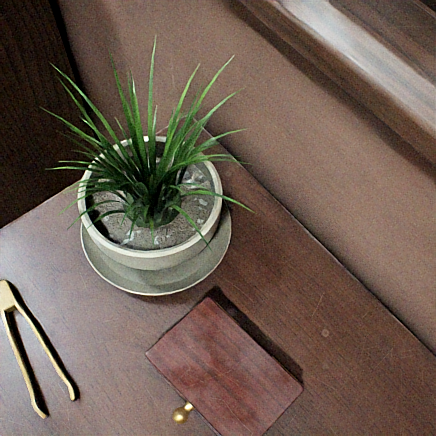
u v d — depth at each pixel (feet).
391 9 1.016
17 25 2.370
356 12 1.008
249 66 1.453
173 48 1.770
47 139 3.115
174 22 1.648
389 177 1.257
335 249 1.729
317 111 1.326
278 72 1.358
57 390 1.476
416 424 1.477
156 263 1.412
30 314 1.570
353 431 1.461
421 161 1.132
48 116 2.968
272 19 1.047
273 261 1.682
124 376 1.501
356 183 1.387
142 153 1.340
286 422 1.464
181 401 1.477
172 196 1.495
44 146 3.145
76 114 3.118
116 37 2.133
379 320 1.609
